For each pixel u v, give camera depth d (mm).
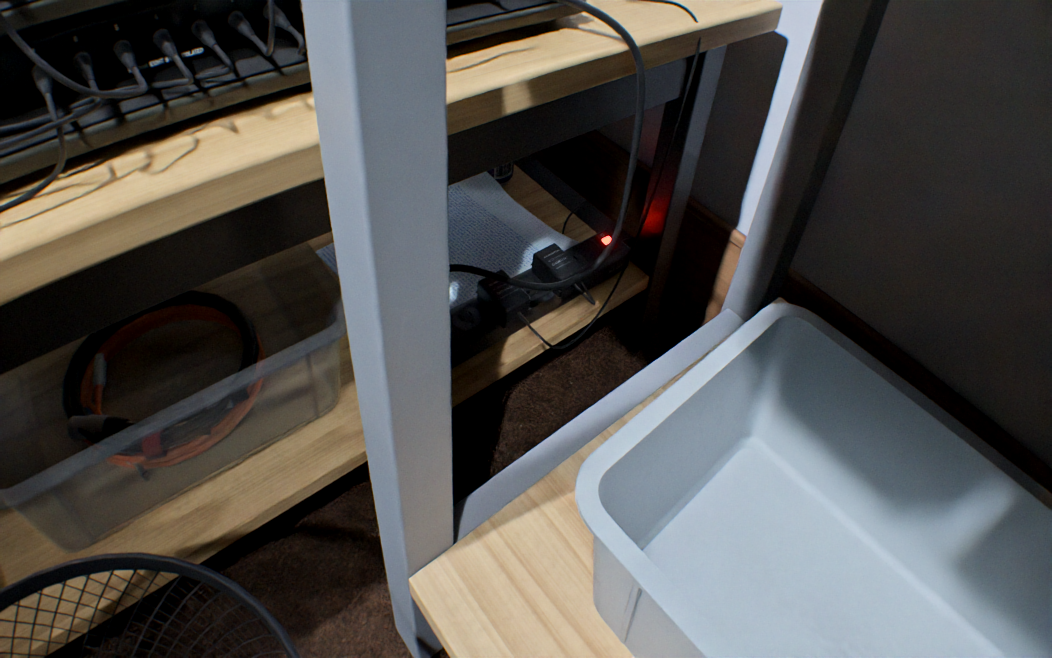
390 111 249
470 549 487
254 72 357
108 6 323
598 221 894
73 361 576
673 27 534
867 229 671
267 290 729
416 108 257
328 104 257
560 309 759
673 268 914
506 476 561
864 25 517
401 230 286
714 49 642
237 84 351
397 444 371
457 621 448
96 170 314
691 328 928
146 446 522
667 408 432
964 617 473
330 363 665
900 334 681
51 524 504
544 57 461
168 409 602
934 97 568
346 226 292
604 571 410
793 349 526
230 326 665
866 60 559
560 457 580
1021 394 592
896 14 568
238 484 557
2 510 503
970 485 443
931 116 576
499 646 440
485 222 862
